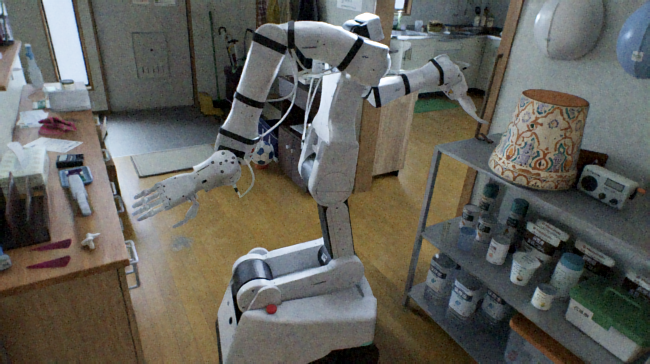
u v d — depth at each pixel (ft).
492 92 6.486
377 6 8.241
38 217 3.709
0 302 2.990
